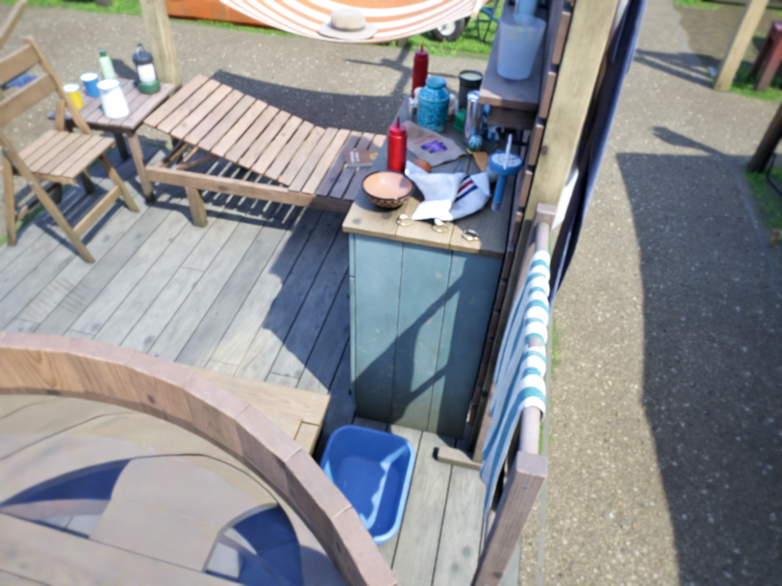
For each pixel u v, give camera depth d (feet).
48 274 8.684
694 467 6.698
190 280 8.696
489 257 4.939
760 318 8.543
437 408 6.537
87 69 14.086
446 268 5.130
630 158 11.839
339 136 9.908
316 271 8.942
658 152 12.062
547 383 7.521
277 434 3.215
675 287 8.981
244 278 8.770
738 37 13.565
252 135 9.258
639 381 7.598
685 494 6.446
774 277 9.237
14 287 8.473
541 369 3.204
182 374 3.498
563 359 7.831
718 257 9.565
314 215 10.002
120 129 9.214
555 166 4.081
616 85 3.957
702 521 6.223
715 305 8.714
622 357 7.893
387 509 6.176
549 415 7.159
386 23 10.748
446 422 6.677
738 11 19.208
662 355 7.945
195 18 16.781
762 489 6.521
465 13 8.868
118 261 8.954
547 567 5.816
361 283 5.496
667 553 5.958
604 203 10.608
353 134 9.976
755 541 6.080
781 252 9.723
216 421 3.460
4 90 13.121
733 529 6.168
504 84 4.225
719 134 12.748
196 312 8.216
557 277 5.011
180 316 8.148
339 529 2.841
